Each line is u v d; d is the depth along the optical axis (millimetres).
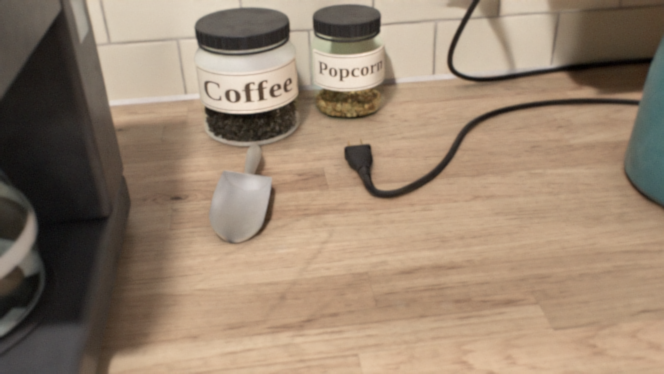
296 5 782
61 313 435
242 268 540
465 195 621
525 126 733
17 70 343
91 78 499
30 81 460
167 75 806
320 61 730
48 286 454
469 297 503
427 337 469
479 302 498
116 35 774
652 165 582
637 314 482
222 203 602
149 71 801
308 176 658
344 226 585
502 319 482
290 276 530
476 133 723
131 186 652
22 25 357
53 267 476
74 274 469
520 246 553
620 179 636
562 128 727
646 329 469
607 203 602
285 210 609
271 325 484
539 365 444
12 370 395
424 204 610
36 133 480
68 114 476
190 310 500
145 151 712
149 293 518
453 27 820
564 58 860
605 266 528
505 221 584
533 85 824
